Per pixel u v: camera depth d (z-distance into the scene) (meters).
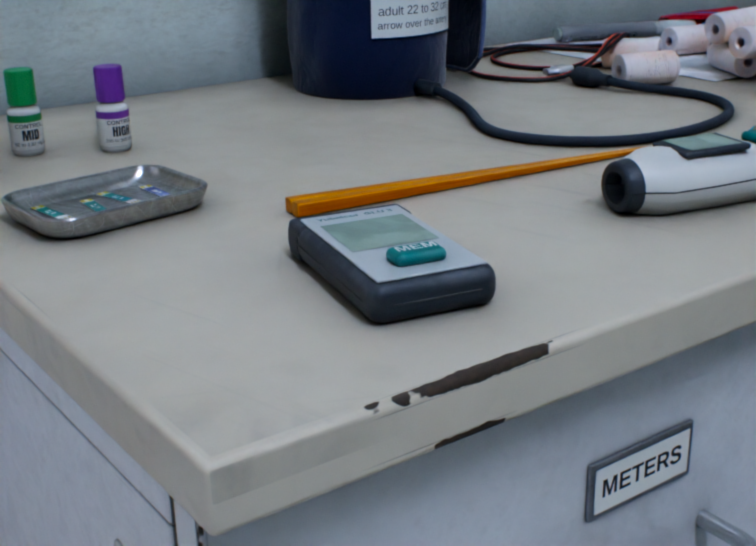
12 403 0.498
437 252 0.415
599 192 0.559
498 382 0.373
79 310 0.422
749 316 0.454
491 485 0.420
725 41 0.836
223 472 0.314
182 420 0.337
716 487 0.518
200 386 0.358
